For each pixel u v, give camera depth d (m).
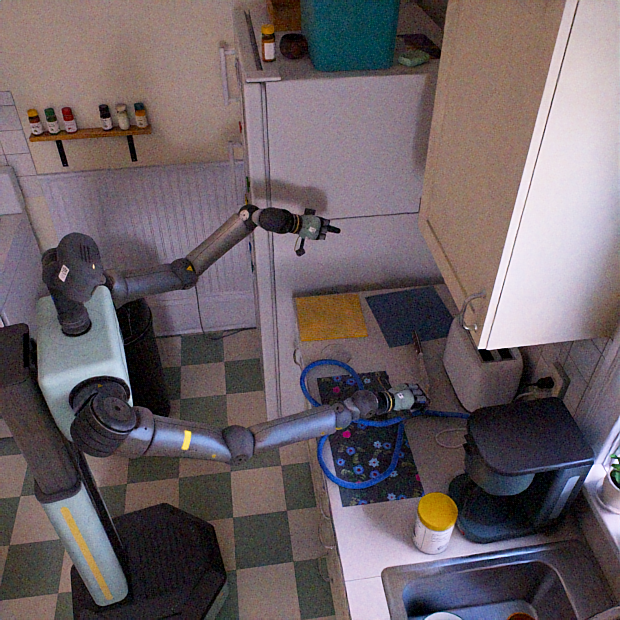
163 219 2.944
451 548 1.531
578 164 1.071
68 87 2.475
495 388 1.765
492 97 1.179
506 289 1.249
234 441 1.492
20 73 2.410
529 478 1.396
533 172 1.071
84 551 1.799
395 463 1.699
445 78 1.396
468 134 1.315
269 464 2.782
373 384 1.934
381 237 2.195
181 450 1.404
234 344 3.354
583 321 1.349
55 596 2.331
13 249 2.553
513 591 1.594
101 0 2.281
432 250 1.613
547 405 1.470
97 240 2.967
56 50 2.374
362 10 1.716
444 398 1.895
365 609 1.419
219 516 2.588
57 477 1.576
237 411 3.008
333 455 1.735
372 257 2.250
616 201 1.138
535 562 1.510
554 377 1.631
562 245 1.192
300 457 2.811
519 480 1.379
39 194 2.761
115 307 1.611
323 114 1.855
